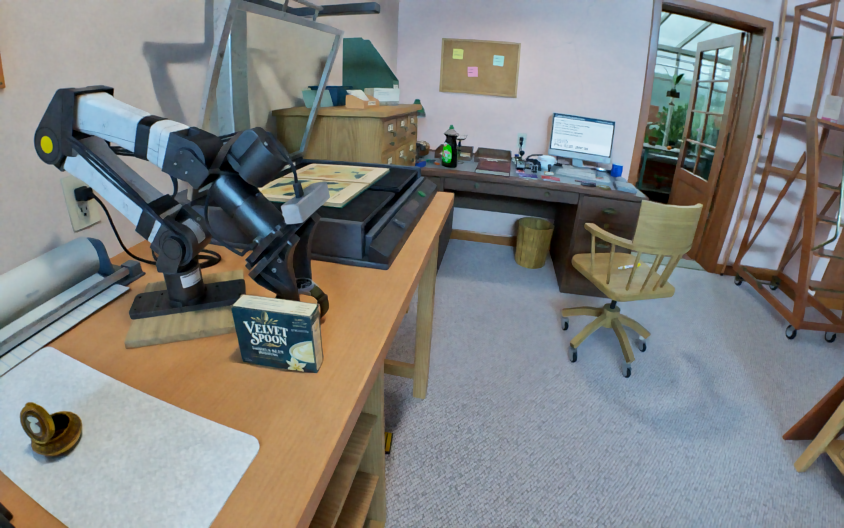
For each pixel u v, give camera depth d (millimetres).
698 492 1082
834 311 2224
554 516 1075
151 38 728
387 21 2412
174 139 435
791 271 2474
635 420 1450
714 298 2441
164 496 281
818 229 2182
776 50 2034
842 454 908
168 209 500
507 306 2316
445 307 2286
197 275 551
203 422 371
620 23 2306
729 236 2705
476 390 1652
